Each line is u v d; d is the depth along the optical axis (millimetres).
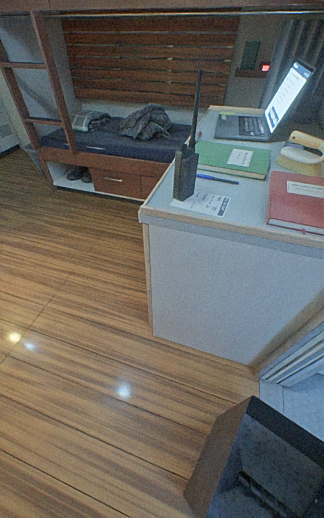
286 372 856
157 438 850
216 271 630
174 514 718
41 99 1759
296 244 485
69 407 920
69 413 906
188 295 763
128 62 1785
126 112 2117
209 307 776
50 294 1305
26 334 1137
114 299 1279
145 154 1598
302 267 524
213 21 1492
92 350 1080
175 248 615
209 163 718
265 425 655
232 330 840
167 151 1562
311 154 708
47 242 1616
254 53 1516
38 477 778
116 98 1983
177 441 844
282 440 645
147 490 755
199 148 804
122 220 1793
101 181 1861
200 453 820
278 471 644
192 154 534
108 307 1244
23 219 1808
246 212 567
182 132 1856
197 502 533
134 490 756
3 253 1540
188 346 1088
